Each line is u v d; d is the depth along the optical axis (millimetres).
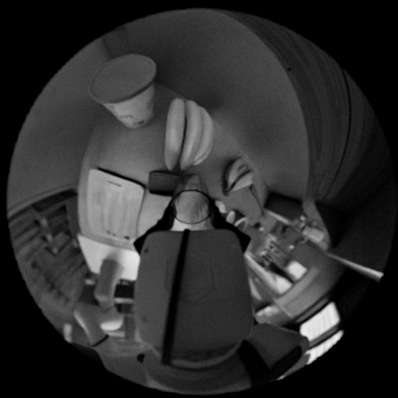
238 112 138
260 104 92
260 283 1684
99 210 148
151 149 175
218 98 120
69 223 380
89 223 138
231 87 83
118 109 61
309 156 120
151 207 229
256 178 370
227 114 159
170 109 99
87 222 144
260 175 377
